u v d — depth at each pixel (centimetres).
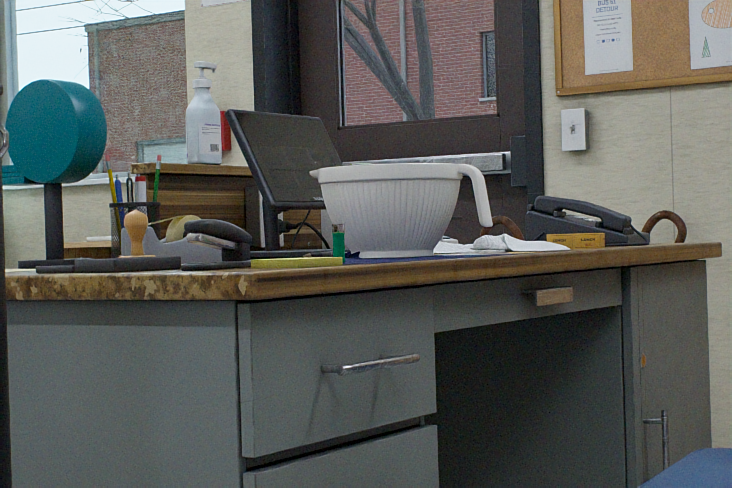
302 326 157.6
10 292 165.8
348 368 157.5
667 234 378.3
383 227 194.6
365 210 194.3
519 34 419.3
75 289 160.2
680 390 260.0
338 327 163.8
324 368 160.1
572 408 246.7
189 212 244.6
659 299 251.9
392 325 174.0
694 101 373.4
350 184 194.4
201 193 247.5
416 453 178.3
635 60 381.0
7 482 134.0
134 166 235.7
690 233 374.8
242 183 257.6
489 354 255.3
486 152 426.2
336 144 455.6
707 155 371.8
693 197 374.1
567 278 220.9
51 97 206.8
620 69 383.3
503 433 254.1
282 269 152.7
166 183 239.6
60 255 210.6
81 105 205.6
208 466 152.8
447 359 260.1
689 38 372.7
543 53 396.8
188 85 466.9
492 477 255.6
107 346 160.4
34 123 208.8
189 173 241.9
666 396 253.8
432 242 199.1
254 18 450.0
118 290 156.6
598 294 231.2
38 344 166.3
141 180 221.9
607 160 387.1
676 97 376.0
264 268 160.5
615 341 242.0
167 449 155.9
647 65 379.2
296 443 156.1
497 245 227.6
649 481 187.9
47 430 165.8
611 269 236.1
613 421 242.6
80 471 163.1
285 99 457.2
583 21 388.9
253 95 452.4
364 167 192.8
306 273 154.1
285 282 150.7
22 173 210.5
